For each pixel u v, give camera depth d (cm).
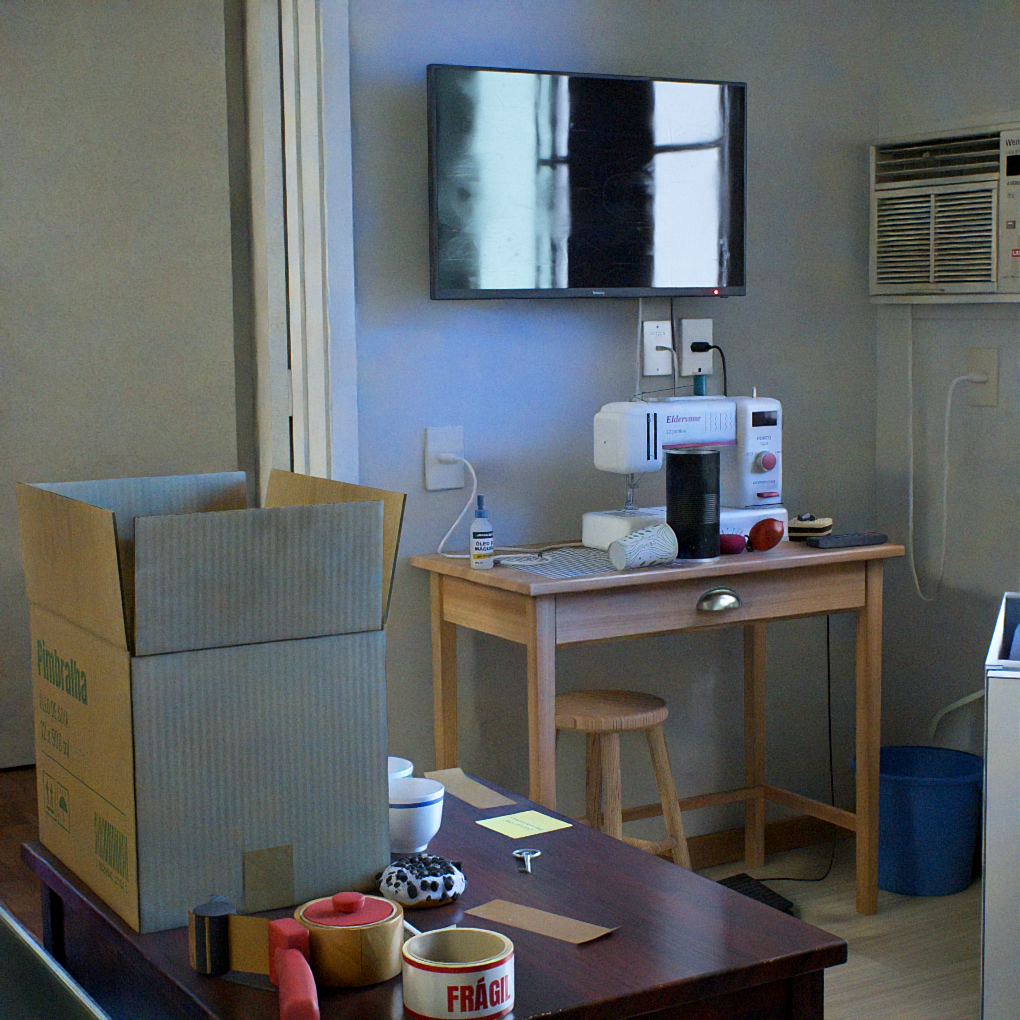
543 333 362.8
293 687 168.2
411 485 350.9
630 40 367.0
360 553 169.4
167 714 162.5
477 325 355.1
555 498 367.6
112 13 479.5
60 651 179.9
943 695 396.1
